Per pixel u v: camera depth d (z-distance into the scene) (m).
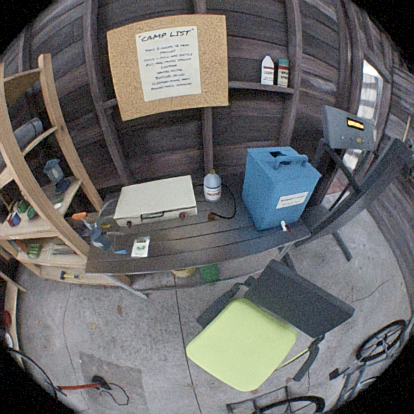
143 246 0.716
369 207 1.545
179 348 0.825
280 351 0.461
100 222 0.836
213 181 0.812
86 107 0.676
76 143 0.811
